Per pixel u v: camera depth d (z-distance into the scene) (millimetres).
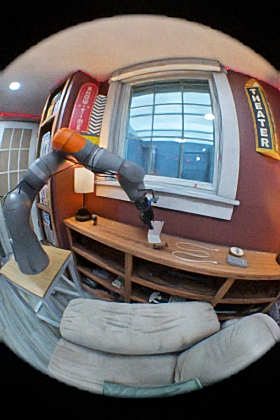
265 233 504
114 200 935
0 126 600
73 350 204
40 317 455
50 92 649
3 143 784
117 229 820
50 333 405
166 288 608
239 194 564
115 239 693
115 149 903
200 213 674
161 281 666
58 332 456
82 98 646
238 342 80
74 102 643
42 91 591
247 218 560
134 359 231
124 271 737
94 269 971
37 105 820
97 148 531
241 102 388
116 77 617
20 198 390
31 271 428
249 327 100
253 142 445
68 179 850
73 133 444
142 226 878
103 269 996
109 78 685
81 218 866
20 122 895
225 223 632
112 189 899
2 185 964
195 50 234
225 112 461
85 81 607
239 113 428
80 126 742
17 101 504
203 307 382
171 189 697
